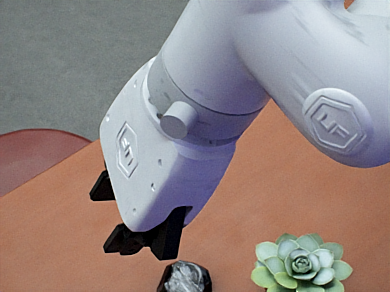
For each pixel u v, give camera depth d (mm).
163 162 561
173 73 521
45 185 1264
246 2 458
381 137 443
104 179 679
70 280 1163
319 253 1086
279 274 1063
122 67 2875
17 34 2964
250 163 1300
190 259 1189
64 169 1284
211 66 497
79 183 1268
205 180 572
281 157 1309
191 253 1195
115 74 2853
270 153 1314
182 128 519
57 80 2829
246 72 492
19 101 2766
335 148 459
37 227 1216
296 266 1082
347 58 440
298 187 1273
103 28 2994
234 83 501
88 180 1272
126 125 605
